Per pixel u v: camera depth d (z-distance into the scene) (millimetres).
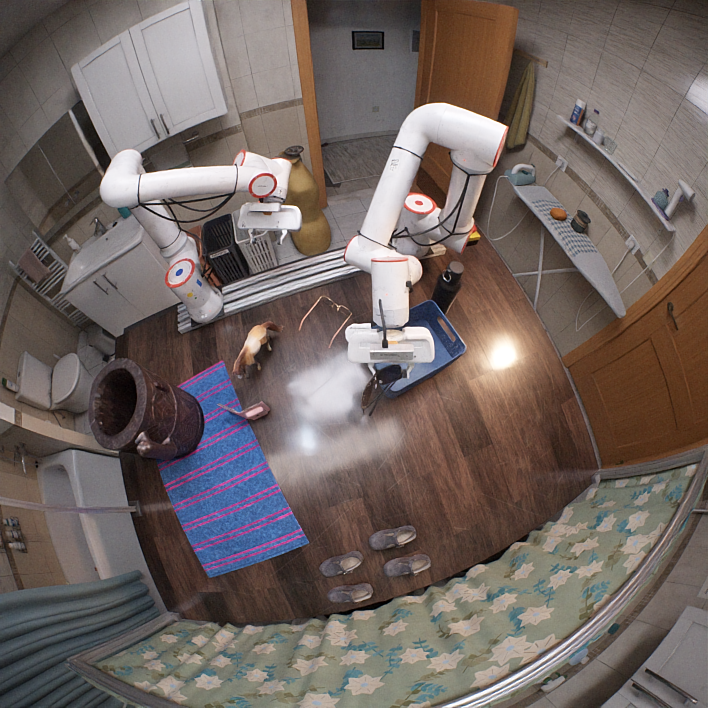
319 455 820
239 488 779
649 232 718
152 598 1016
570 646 122
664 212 517
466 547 693
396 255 654
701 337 510
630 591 132
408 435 834
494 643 275
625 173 616
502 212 1912
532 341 933
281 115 1445
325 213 2357
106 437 522
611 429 1359
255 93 1212
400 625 480
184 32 374
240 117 1318
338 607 634
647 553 196
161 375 925
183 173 511
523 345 928
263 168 625
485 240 1115
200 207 1670
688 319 599
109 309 1559
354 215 2336
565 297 1597
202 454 817
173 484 777
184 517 736
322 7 1052
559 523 658
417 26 1384
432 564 680
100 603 568
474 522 722
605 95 437
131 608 773
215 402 881
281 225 785
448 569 669
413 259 669
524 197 1260
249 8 518
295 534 727
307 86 1272
